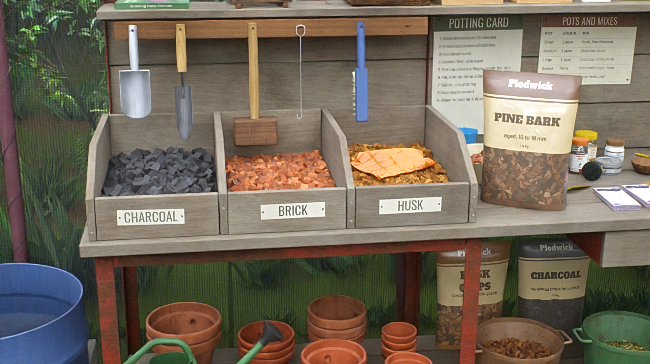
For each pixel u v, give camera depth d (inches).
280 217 80.58
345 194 80.83
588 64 104.68
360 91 92.13
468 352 87.90
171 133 94.26
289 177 87.60
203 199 79.05
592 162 96.08
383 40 100.46
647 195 89.92
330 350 95.52
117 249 78.33
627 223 84.84
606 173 98.35
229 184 87.64
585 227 84.32
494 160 87.27
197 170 87.29
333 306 105.59
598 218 84.91
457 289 105.52
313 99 101.35
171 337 96.33
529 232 83.63
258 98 91.46
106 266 79.83
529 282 107.31
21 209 104.34
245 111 94.78
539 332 100.17
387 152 89.85
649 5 96.36
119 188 83.21
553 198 86.25
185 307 104.25
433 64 101.97
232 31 90.83
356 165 89.43
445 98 103.41
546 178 85.68
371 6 93.12
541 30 102.61
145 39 89.84
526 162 85.98
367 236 81.38
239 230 80.41
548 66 104.04
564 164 85.45
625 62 105.27
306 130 96.28
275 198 79.99
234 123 90.85
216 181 87.61
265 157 94.91
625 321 102.97
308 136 96.51
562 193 86.41
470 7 93.59
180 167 88.28
